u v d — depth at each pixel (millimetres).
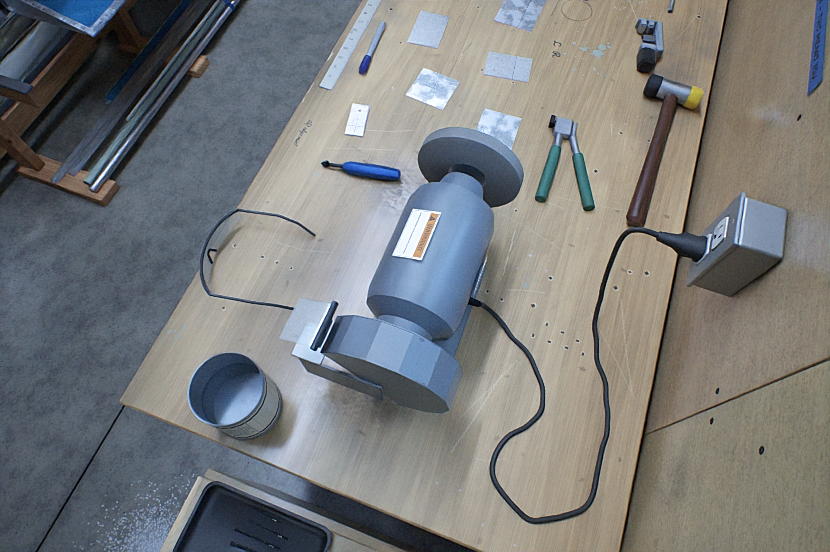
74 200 1962
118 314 1781
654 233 667
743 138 822
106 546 1497
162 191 1982
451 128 732
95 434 1622
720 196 835
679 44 1082
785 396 490
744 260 600
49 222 1922
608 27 1100
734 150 843
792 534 420
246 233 891
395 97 1016
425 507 721
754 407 534
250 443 753
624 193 933
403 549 976
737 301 654
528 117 1000
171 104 2153
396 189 930
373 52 1054
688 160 964
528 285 858
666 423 741
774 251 578
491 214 724
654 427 779
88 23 1620
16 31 2015
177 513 1535
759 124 778
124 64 2238
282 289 850
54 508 1536
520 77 1038
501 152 719
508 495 729
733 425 562
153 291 1817
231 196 1977
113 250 1879
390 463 744
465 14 1110
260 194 923
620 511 722
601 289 779
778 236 586
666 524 635
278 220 902
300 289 850
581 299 849
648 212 917
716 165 904
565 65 1055
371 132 981
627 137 983
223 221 857
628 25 1103
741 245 582
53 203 1955
